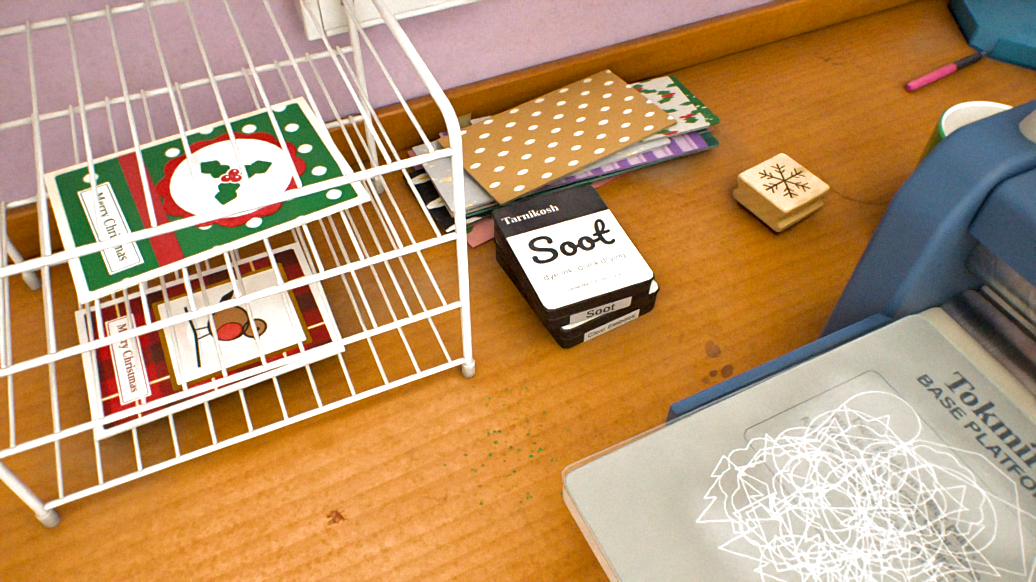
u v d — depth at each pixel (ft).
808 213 1.935
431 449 1.533
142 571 1.369
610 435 1.559
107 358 1.577
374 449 1.531
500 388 1.628
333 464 1.508
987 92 2.338
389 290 1.797
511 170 1.950
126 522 1.426
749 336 1.727
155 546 1.398
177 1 1.472
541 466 1.513
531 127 2.063
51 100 1.657
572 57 2.190
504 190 1.902
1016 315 1.448
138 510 1.441
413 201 1.991
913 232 1.284
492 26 2.027
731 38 2.390
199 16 1.674
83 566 1.373
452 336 1.714
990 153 1.197
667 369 1.666
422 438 1.548
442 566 1.383
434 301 1.778
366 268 1.840
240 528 1.422
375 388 1.555
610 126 2.071
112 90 1.701
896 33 2.543
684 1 2.264
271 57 1.813
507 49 2.100
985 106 1.776
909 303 1.387
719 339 1.720
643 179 2.060
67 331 1.706
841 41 2.507
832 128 2.214
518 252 1.689
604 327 1.707
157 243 1.285
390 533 1.420
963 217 1.229
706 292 1.808
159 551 1.392
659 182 2.053
